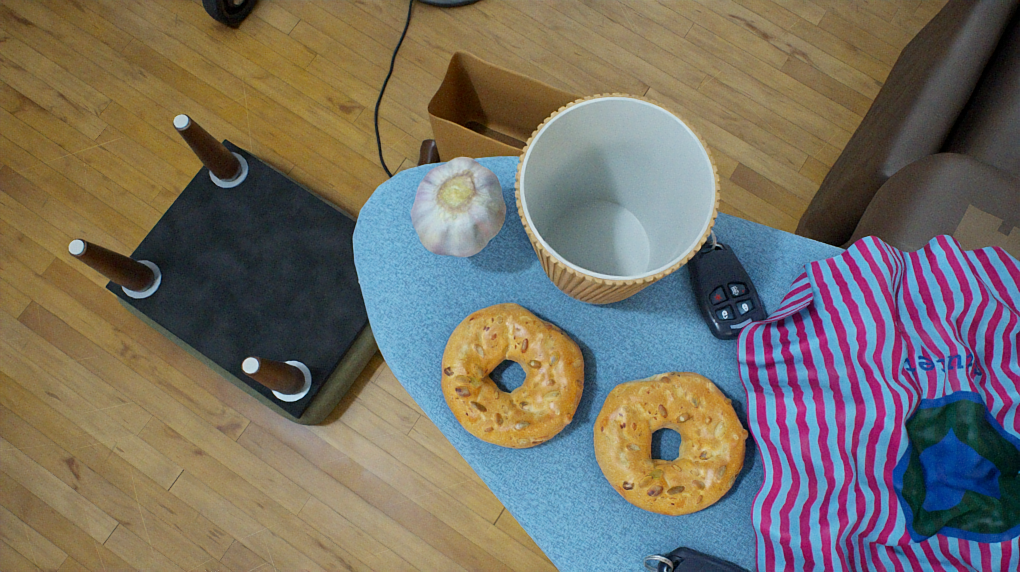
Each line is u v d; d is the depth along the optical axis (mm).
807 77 1472
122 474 1285
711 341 455
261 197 1263
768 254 468
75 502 1274
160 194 1404
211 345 1204
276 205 1260
